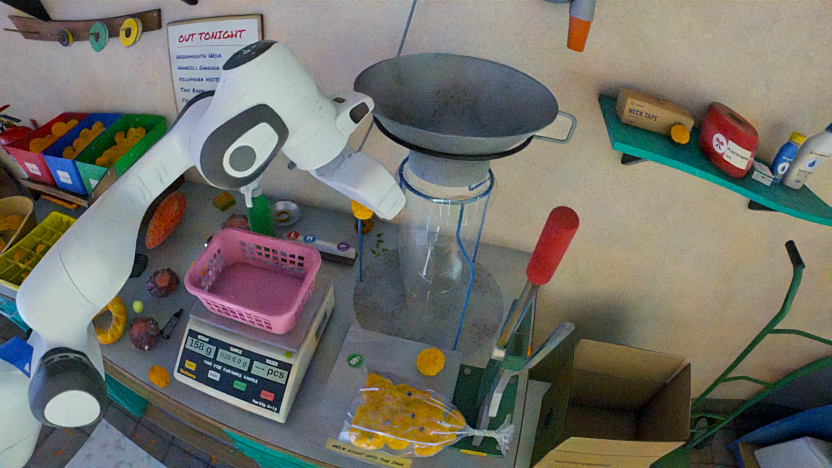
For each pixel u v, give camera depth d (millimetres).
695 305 1171
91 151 1064
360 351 846
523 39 826
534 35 813
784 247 915
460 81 817
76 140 1137
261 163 478
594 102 874
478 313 1026
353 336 871
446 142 597
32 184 1125
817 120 677
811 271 935
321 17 889
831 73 619
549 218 373
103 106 1209
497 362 704
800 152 656
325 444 693
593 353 1087
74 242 372
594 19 747
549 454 982
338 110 548
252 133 453
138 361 833
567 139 700
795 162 670
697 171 674
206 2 895
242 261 951
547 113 686
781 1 569
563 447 930
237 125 444
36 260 964
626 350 1050
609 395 1194
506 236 1185
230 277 916
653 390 1129
